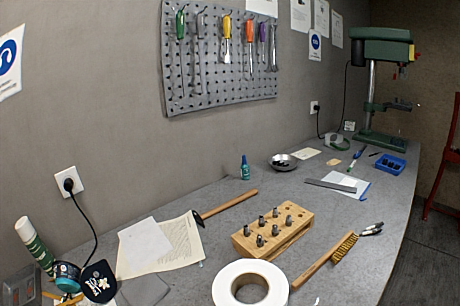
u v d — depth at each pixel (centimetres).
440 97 161.8
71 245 38.2
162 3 41.1
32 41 13.6
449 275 104.0
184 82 58.9
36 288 16.0
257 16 72.2
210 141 76.8
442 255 125.3
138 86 48.5
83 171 40.7
